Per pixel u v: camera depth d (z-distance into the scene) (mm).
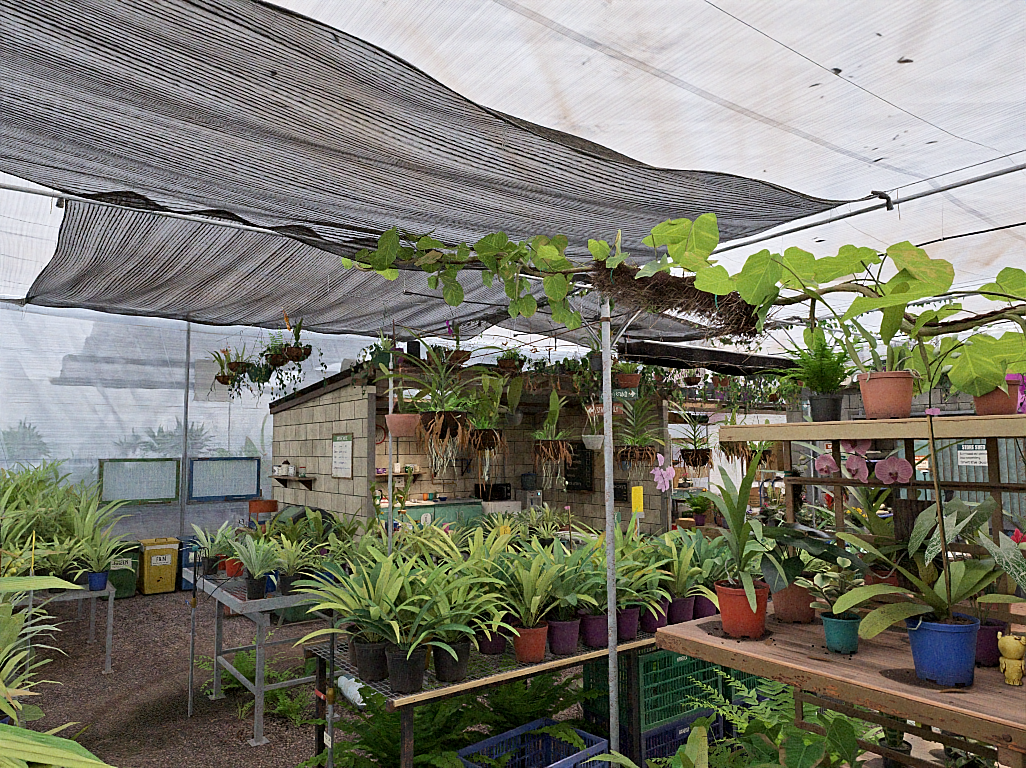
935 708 1335
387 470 10455
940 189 4539
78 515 5993
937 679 1431
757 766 1564
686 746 1738
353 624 3236
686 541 3736
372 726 3039
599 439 4341
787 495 2293
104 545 5524
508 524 5558
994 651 1539
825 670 1530
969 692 1386
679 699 3436
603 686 3481
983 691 1391
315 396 8234
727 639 1783
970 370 1897
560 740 3384
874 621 1471
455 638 2732
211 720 4373
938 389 9041
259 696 4058
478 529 3534
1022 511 8202
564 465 11472
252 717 4423
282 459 9215
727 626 1815
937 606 1472
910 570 1913
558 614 3069
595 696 3436
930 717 1341
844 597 1468
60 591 5296
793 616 1932
